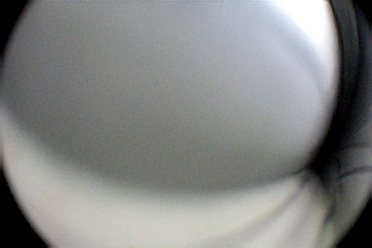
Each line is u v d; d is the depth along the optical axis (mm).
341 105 66
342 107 66
